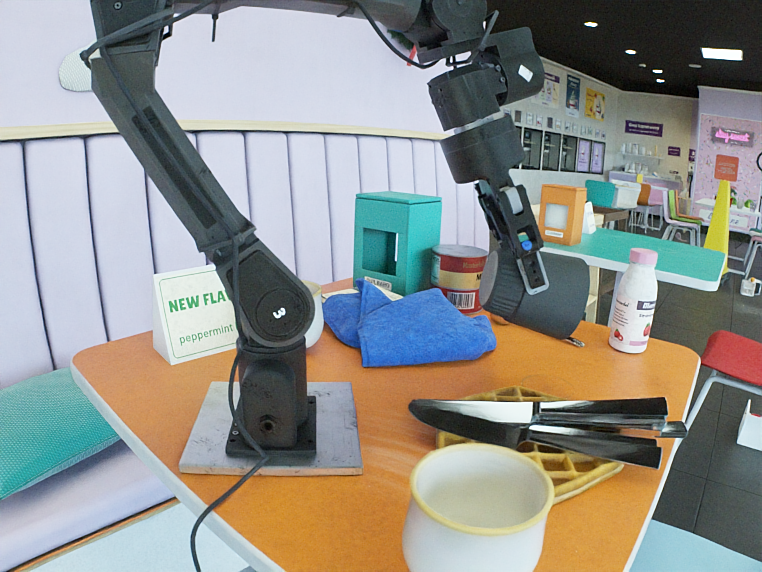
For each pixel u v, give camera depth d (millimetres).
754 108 6925
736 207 4925
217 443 414
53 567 634
